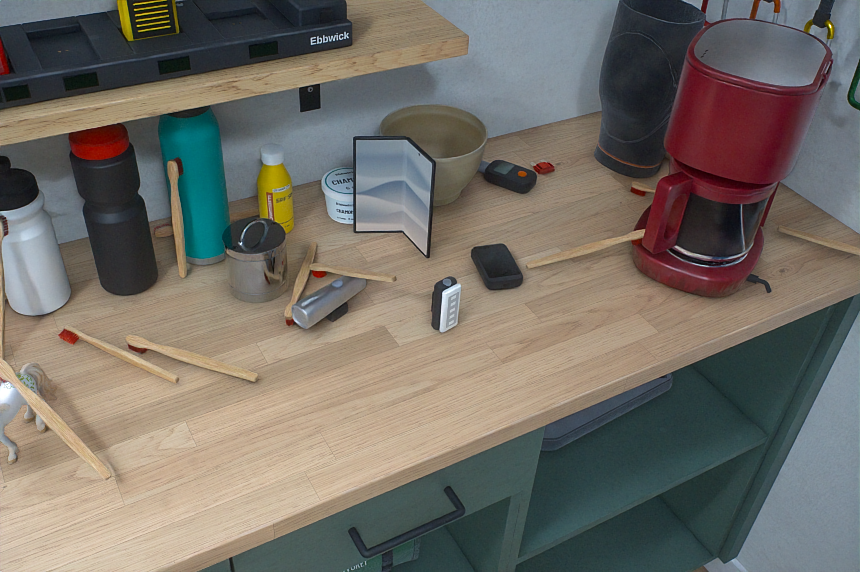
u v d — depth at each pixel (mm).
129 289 1108
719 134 1033
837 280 1226
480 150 1252
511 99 1461
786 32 1098
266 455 932
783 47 1061
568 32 1436
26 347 1037
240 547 865
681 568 1750
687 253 1162
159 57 902
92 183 1003
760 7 1366
